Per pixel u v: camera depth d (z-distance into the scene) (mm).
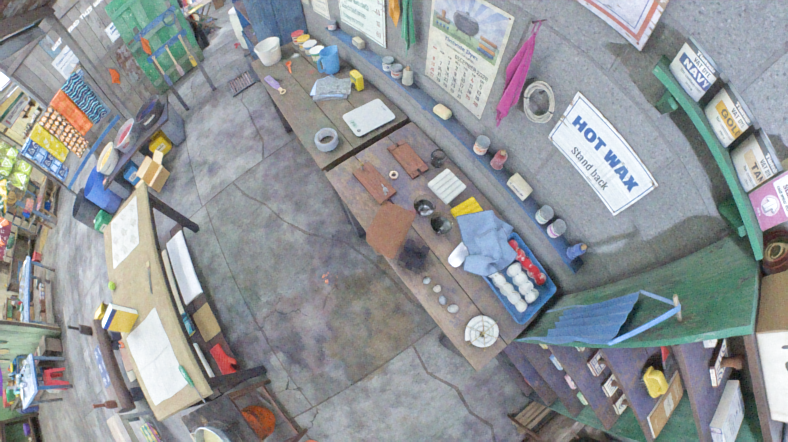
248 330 1722
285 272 1889
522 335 1011
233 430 888
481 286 1043
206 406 989
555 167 727
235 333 1707
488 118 863
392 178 1196
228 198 2098
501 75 686
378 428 1498
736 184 138
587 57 416
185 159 2266
